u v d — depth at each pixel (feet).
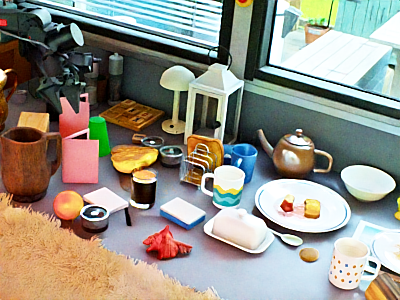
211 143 5.900
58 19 7.550
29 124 6.055
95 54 7.444
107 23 7.424
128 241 5.015
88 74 6.984
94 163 5.657
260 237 5.036
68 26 5.155
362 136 6.120
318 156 6.447
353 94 6.069
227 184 5.416
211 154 5.960
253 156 5.846
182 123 6.909
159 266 4.768
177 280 4.639
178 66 6.628
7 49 7.521
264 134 6.677
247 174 5.926
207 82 6.276
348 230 5.430
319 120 6.293
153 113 7.158
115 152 6.033
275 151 6.120
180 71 6.541
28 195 5.313
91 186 5.704
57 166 5.480
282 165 6.037
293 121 6.446
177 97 6.729
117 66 7.106
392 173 6.100
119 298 4.179
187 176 5.933
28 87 7.530
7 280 4.779
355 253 4.806
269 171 6.252
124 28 7.303
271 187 5.852
